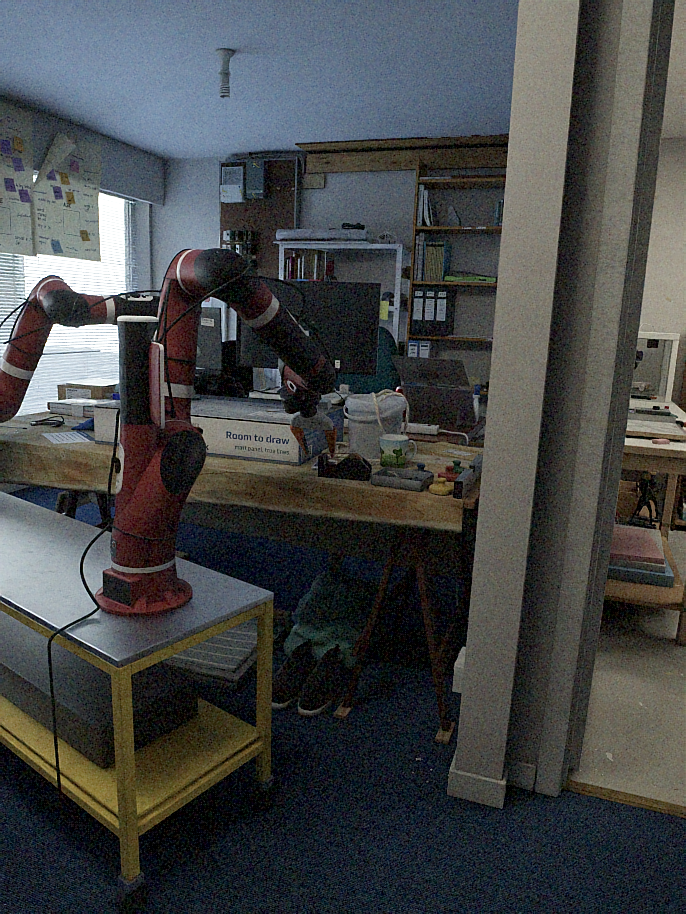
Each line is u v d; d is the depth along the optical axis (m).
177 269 1.489
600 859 1.521
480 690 1.649
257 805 1.611
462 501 1.753
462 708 1.675
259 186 4.898
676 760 1.889
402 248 4.425
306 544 2.826
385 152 4.648
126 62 3.215
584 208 1.460
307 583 3.072
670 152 4.096
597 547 1.623
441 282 4.477
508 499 1.538
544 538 1.626
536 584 1.653
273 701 2.068
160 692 1.569
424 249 4.479
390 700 2.151
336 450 2.293
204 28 2.796
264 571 3.193
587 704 1.772
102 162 4.636
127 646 1.253
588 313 1.498
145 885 1.343
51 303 1.911
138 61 3.198
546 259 1.415
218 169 5.145
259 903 1.373
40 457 2.221
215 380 2.991
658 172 4.139
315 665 2.350
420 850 1.534
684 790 1.762
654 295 4.279
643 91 1.367
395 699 2.158
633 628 2.733
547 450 1.585
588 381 1.512
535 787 1.741
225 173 4.984
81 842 1.509
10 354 2.062
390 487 1.857
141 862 1.463
